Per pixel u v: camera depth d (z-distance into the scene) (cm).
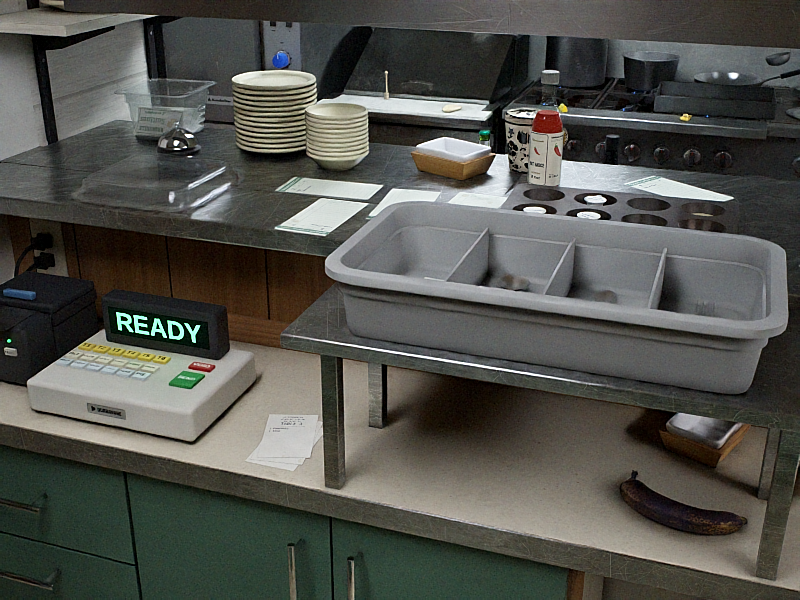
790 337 120.1
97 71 210.9
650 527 129.9
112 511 156.6
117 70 217.6
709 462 142.6
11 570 170.9
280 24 370.1
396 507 134.0
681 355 105.8
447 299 112.2
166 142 187.3
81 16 177.1
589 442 149.3
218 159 187.3
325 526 142.7
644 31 132.3
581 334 108.7
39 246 186.0
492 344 113.3
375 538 140.4
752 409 104.0
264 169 181.0
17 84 188.1
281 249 150.9
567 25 135.4
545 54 442.7
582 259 132.3
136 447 147.7
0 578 172.7
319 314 126.1
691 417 149.8
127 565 160.3
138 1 156.1
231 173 178.5
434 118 368.7
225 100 384.0
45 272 191.9
